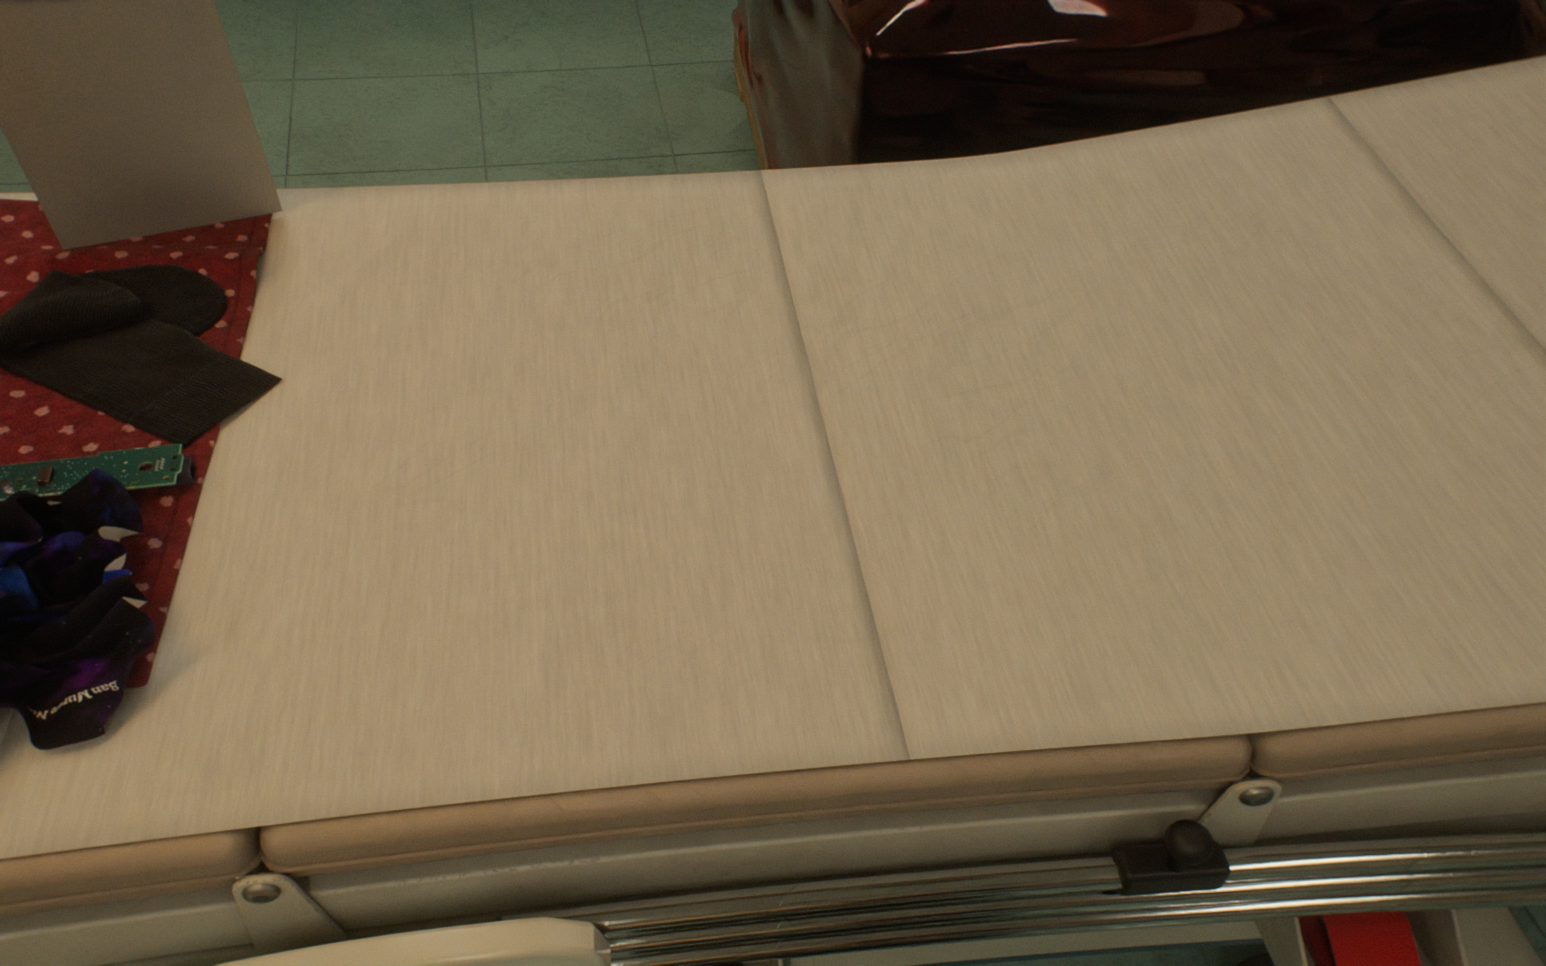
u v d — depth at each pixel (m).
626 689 0.757
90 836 0.695
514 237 1.060
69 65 0.924
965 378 0.949
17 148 0.964
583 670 0.766
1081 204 1.090
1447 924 0.865
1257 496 0.862
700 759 0.726
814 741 0.735
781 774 0.723
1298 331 0.962
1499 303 0.960
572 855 0.747
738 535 0.841
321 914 0.739
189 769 0.721
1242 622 0.796
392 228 1.064
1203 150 1.121
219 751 0.729
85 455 0.878
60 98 0.939
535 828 0.713
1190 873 0.770
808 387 0.941
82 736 0.727
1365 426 0.894
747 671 0.767
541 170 2.170
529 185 1.110
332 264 1.030
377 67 2.375
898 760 0.730
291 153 2.183
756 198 1.103
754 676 0.765
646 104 2.315
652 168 2.181
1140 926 0.819
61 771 0.721
